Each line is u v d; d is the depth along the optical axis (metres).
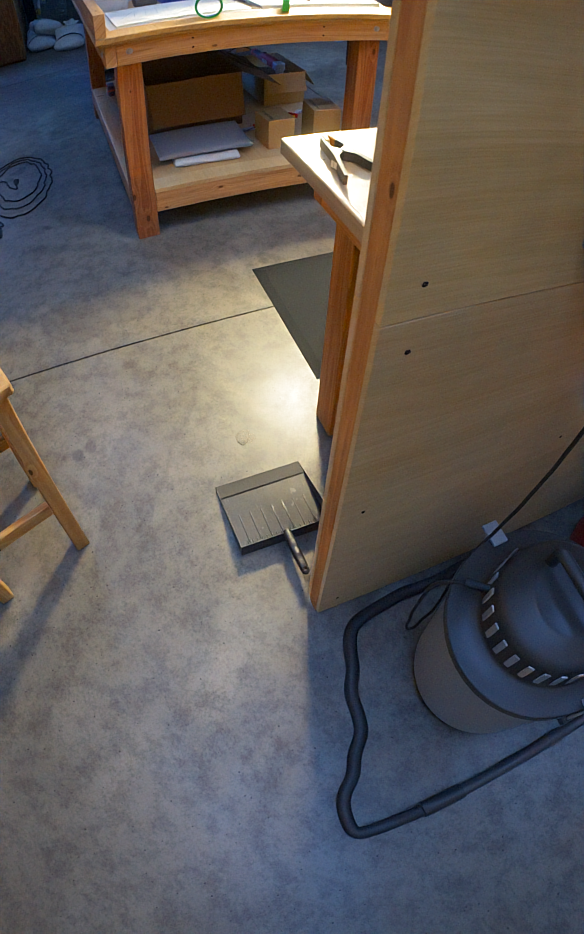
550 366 0.810
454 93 0.384
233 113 2.298
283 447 1.635
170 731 1.178
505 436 0.946
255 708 1.220
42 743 1.129
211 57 2.498
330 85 3.344
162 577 1.397
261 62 2.707
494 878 0.970
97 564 1.407
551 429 1.011
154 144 2.181
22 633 1.285
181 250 2.156
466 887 0.962
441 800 1.062
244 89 2.720
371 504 0.944
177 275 2.064
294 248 2.178
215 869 0.989
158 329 1.895
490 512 1.253
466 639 0.907
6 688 1.198
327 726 1.201
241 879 0.978
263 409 1.711
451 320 0.627
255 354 1.839
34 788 1.060
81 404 1.702
